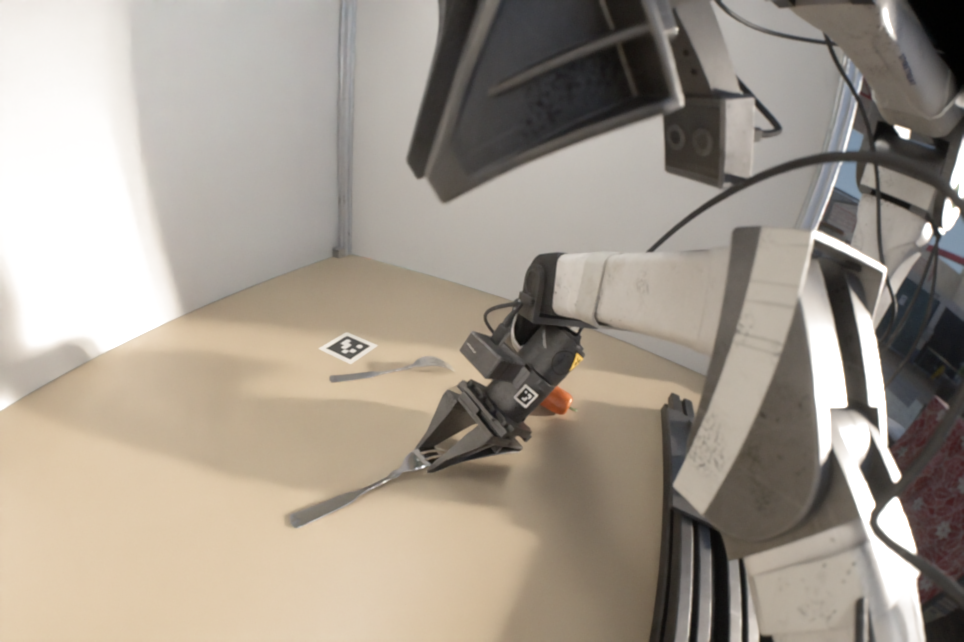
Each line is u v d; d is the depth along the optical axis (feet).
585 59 0.223
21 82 0.774
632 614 0.785
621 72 0.225
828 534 0.192
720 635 0.611
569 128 0.267
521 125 0.274
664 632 0.685
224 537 0.965
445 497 1.145
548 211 2.056
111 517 0.951
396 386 1.625
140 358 1.705
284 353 1.803
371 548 0.983
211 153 1.786
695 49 0.242
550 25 0.206
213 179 1.885
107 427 1.275
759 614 0.252
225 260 2.239
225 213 2.074
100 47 0.968
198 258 2.054
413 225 2.718
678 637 0.610
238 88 1.690
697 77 0.275
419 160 0.481
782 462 0.249
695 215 0.478
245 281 2.465
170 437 1.272
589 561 0.941
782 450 0.251
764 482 0.270
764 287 0.276
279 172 2.273
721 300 0.375
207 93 1.557
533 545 0.997
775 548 0.257
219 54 1.469
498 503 1.128
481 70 0.242
